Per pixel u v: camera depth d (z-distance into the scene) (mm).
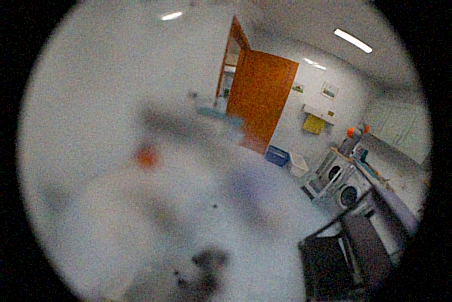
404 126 558
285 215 138
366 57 772
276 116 2097
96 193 261
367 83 1175
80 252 114
